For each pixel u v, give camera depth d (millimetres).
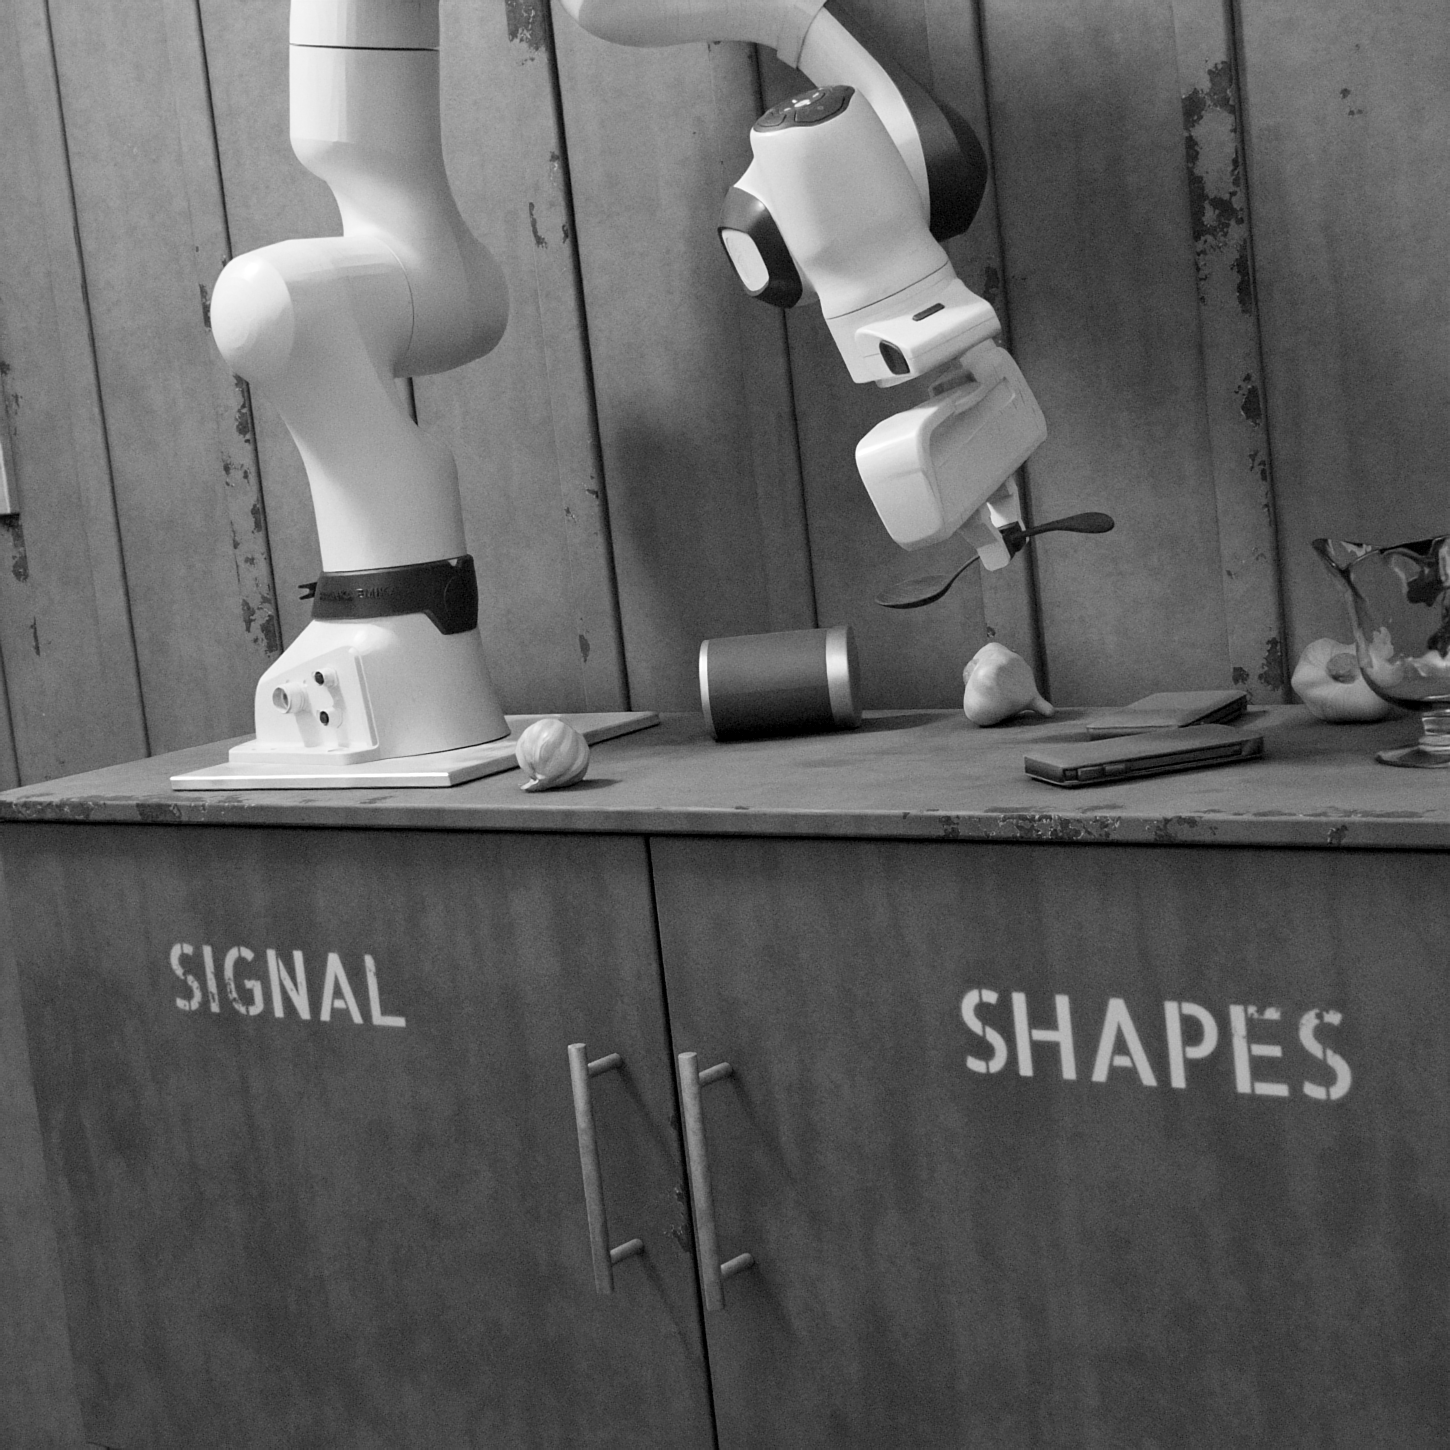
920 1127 1780
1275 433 1983
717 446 2276
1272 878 1603
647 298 2293
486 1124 2008
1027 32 2047
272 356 2084
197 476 2644
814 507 2229
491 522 2434
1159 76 1991
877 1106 1797
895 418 1837
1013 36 2054
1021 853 1701
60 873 2244
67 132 2672
